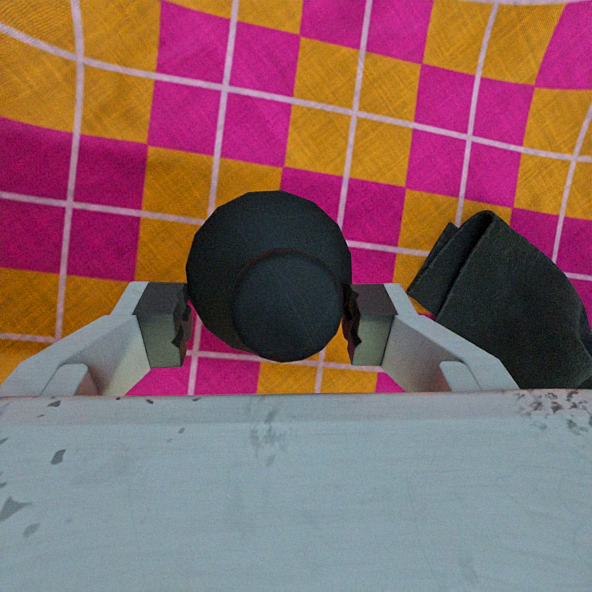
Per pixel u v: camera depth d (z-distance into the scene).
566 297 0.216
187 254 0.205
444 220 0.226
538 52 0.225
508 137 0.228
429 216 0.224
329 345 0.222
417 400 0.055
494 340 0.222
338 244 0.100
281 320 0.064
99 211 0.197
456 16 0.216
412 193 0.222
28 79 0.187
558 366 0.199
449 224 0.224
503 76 0.224
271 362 0.218
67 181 0.193
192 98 0.198
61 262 0.196
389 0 0.209
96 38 0.189
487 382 0.068
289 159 0.209
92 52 0.189
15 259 0.192
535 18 0.223
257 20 0.200
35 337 0.197
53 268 0.195
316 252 0.097
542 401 0.055
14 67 0.186
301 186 0.211
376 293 0.095
